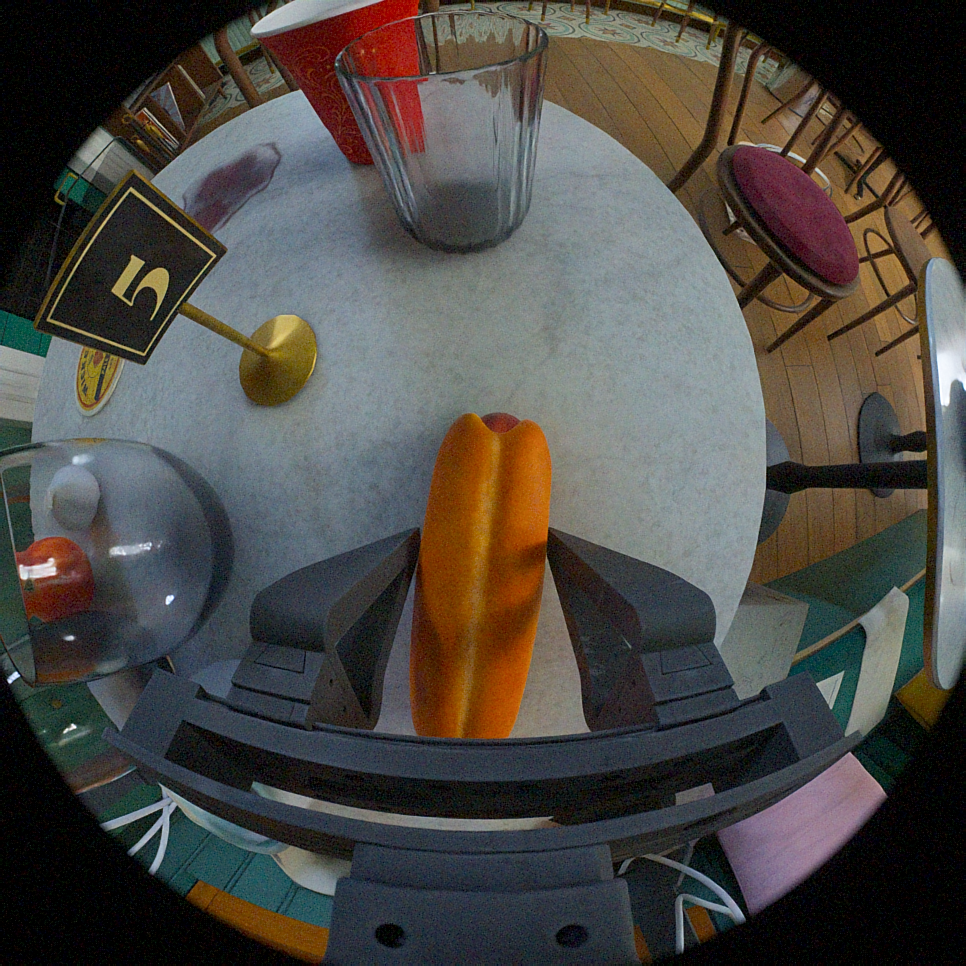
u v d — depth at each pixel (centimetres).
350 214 15.7
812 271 42.4
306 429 15.5
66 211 46.7
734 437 14.8
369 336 15.5
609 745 5.0
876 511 83.5
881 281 55.1
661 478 14.9
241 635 15.5
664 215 15.1
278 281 15.8
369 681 9.3
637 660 6.7
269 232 15.9
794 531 85.4
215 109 98.9
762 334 86.9
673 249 15.0
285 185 16.0
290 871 39.9
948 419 13.7
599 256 15.2
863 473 42.0
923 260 40.2
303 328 15.2
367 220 15.7
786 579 82.2
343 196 15.8
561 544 12.2
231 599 15.6
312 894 40.6
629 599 7.4
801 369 86.1
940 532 13.9
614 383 15.1
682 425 14.9
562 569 12.5
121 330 7.0
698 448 14.9
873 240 84.0
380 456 15.4
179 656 15.7
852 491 84.4
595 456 15.0
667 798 25.6
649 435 15.0
